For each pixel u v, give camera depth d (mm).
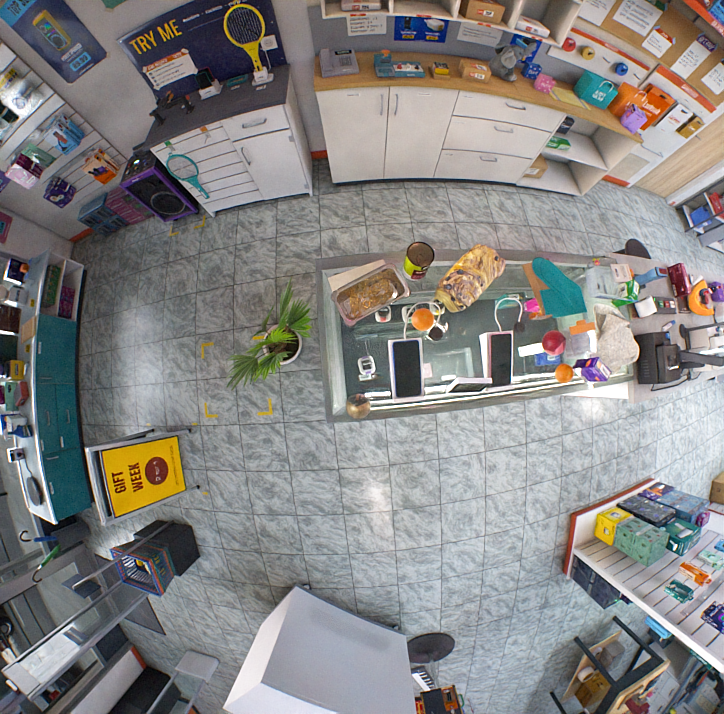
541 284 750
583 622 1477
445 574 1581
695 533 759
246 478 1653
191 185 1381
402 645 1303
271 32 709
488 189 1778
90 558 1588
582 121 1184
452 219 1760
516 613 1528
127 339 1737
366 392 1186
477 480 1631
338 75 891
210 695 1441
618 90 733
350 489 1641
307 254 1753
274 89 917
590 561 1252
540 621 1508
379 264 763
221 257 1766
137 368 1719
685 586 534
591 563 1235
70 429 1519
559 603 1518
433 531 1610
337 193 1786
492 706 1394
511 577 1563
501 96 921
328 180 1797
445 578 1578
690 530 811
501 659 1478
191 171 1259
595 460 1617
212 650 1520
